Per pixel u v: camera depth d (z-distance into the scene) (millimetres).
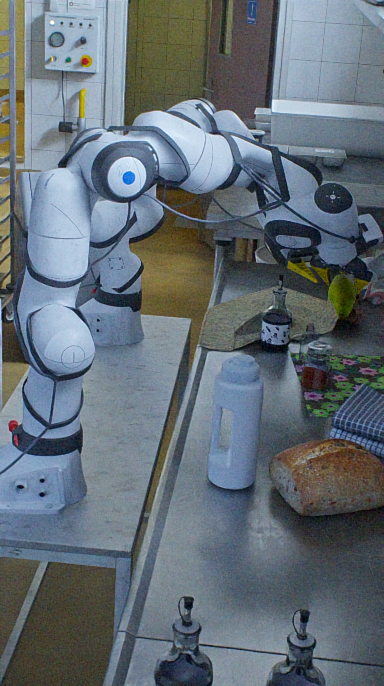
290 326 2496
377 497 1759
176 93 8289
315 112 4558
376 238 2001
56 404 1858
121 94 5694
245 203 3326
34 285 1816
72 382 1832
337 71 5445
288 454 1805
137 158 1700
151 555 1611
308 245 1950
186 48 8152
